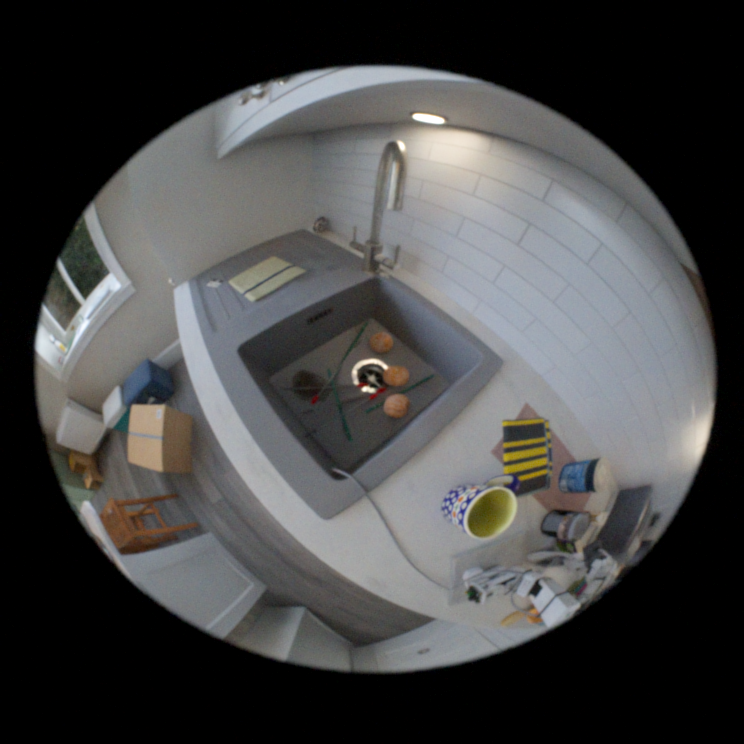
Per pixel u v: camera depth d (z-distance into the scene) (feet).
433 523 0.886
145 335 2.895
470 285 1.463
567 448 1.129
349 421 1.720
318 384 1.850
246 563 2.141
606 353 0.816
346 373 1.931
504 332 1.498
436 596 0.579
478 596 0.398
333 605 1.811
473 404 1.259
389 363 2.022
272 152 0.955
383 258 1.524
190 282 1.604
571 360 1.102
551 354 1.234
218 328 1.351
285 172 1.325
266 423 1.057
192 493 2.739
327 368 1.936
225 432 1.018
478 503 0.930
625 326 0.605
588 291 0.736
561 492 0.939
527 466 1.049
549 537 0.732
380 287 1.817
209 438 3.460
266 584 1.900
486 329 1.591
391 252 1.829
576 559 0.358
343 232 2.084
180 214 0.943
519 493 0.965
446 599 0.554
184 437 3.119
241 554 2.252
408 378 1.801
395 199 0.746
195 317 1.404
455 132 0.464
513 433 1.159
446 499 0.906
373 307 2.099
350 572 0.691
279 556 2.437
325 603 1.826
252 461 0.966
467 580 0.586
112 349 2.121
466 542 0.814
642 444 0.605
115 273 1.294
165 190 0.534
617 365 0.762
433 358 1.923
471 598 0.399
